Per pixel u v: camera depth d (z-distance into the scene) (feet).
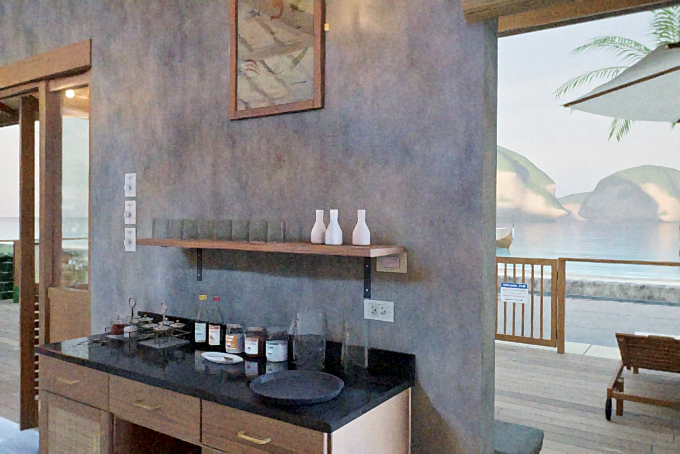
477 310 5.787
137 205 9.010
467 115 5.839
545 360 18.267
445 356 5.991
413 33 6.191
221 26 7.902
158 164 8.705
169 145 8.554
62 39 10.251
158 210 8.710
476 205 5.788
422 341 6.145
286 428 5.070
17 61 11.131
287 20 7.181
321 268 6.924
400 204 6.293
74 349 7.363
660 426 12.472
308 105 6.938
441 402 6.020
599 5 8.657
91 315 9.761
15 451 10.902
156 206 8.738
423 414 6.142
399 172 6.298
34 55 10.761
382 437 5.661
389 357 6.308
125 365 6.586
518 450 6.531
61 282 11.383
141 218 8.953
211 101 8.024
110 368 6.548
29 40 10.925
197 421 5.746
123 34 9.202
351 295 6.673
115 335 8.167
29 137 11.864
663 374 16.700
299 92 7.074
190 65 8.275
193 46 8.236
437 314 6.042
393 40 6.334
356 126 6.622
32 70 10.802
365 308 6.534
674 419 12.152
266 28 7.385
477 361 5.789
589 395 14.645
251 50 7.540
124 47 9.188
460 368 5.895
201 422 5.737
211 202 8.034
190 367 6.519
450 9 5.942
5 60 11.477
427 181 6.102
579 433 12.028
